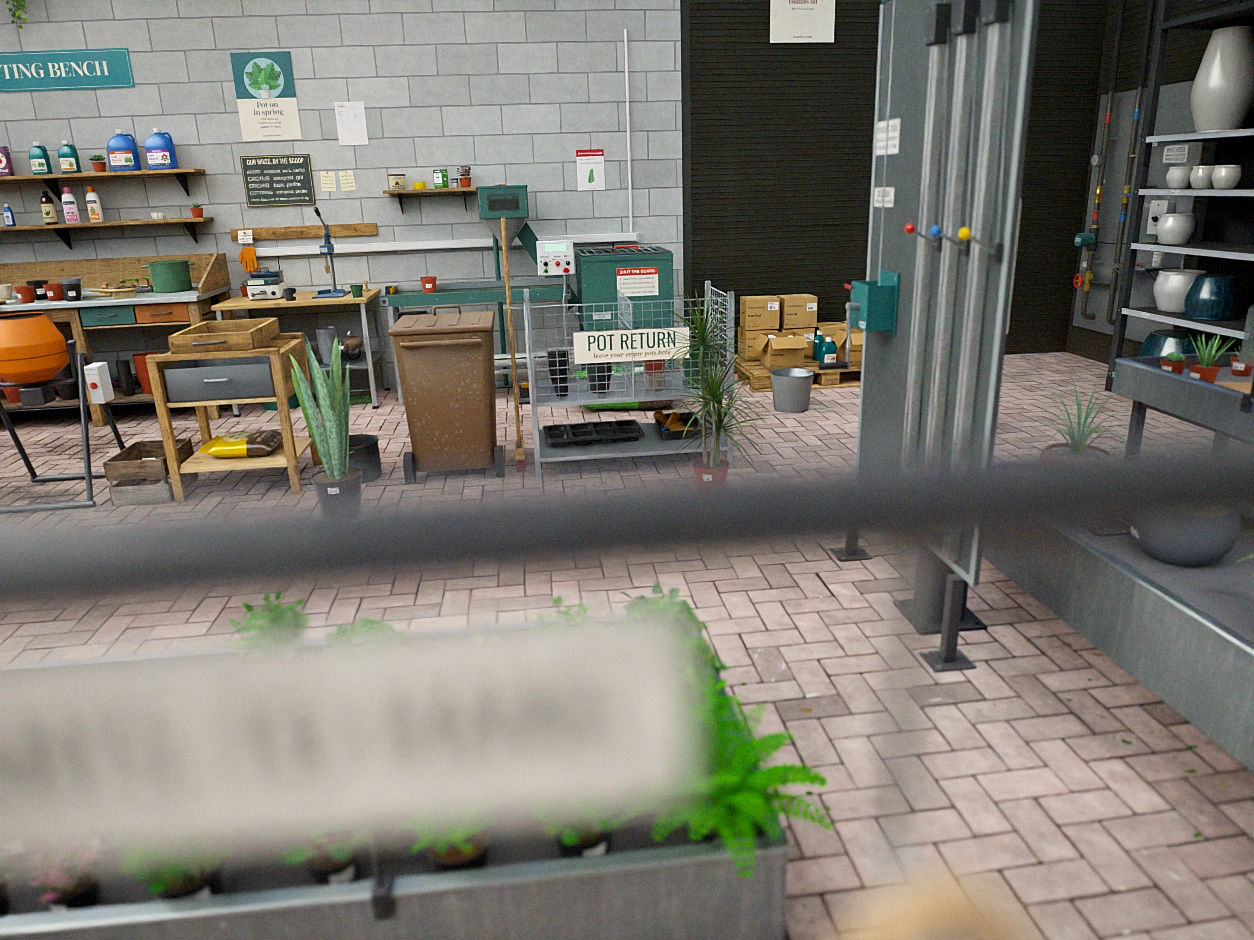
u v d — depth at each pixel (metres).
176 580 0.175
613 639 0.187
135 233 6.271
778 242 6.882
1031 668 2.679
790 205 6.801
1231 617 2.306
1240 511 0.204
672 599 2.318
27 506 4.322
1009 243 2.253
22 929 1.415
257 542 0.177
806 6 6.342
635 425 4.910
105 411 4.594
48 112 5.950
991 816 2.059
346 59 6.086
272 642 0.179
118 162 5.947
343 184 6.343
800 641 2.889
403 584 0.184
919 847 1.972
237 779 0.187
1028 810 2.074
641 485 0.189
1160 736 2.328
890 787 0.227
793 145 6.658
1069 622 2.909
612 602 3.209
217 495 4.500
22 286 5.766
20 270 6.211
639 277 6.140
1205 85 5.111
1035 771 2.211
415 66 6.157
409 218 6.480
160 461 4.336
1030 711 2.461
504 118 6.341
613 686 0.191
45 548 0.173
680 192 6.666
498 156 6.420
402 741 0.189
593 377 4.589
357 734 0.187
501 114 6.330
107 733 0.179
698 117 6.507
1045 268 7.228
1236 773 2.168
